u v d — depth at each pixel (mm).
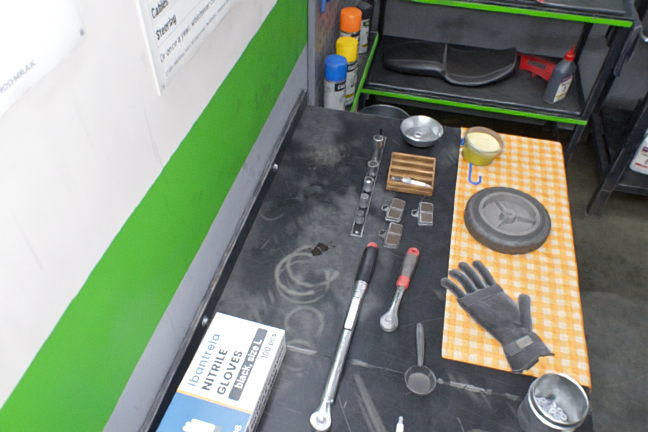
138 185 659
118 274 650
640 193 2278
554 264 1079
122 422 733
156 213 720
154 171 693
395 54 2426
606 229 2358
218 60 835
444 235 1130
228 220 1024
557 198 1209
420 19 2631
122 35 568
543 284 1044
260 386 818
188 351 891
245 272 1053
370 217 1163
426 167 1255
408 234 1131
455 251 1099
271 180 1224
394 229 1128
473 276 1024
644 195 2514
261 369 838
